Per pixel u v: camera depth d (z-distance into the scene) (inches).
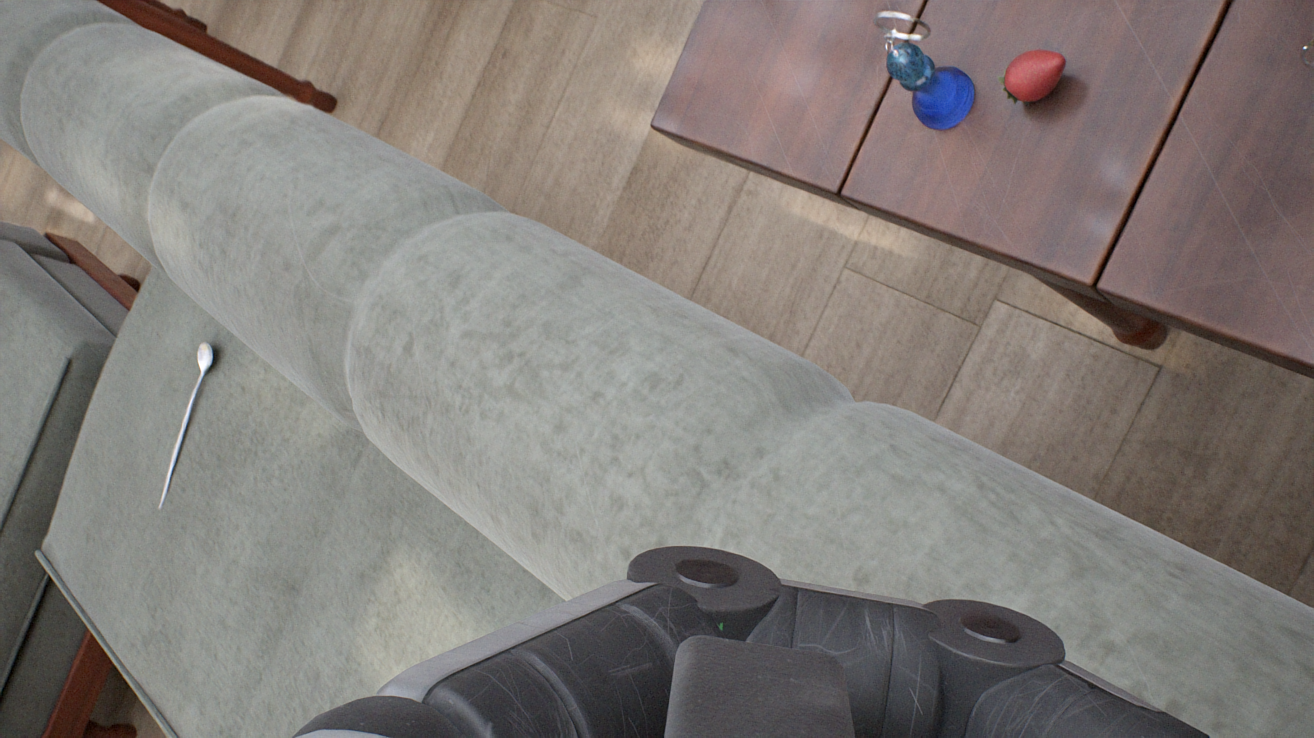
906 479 15.54
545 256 21.01
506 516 19.23
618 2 69.66
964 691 6.21
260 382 55.39
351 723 4.72
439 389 20.03
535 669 5.35
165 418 59.30
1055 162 20.42
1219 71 19.05
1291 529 43.32
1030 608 13.75
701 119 25.40
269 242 23.77
